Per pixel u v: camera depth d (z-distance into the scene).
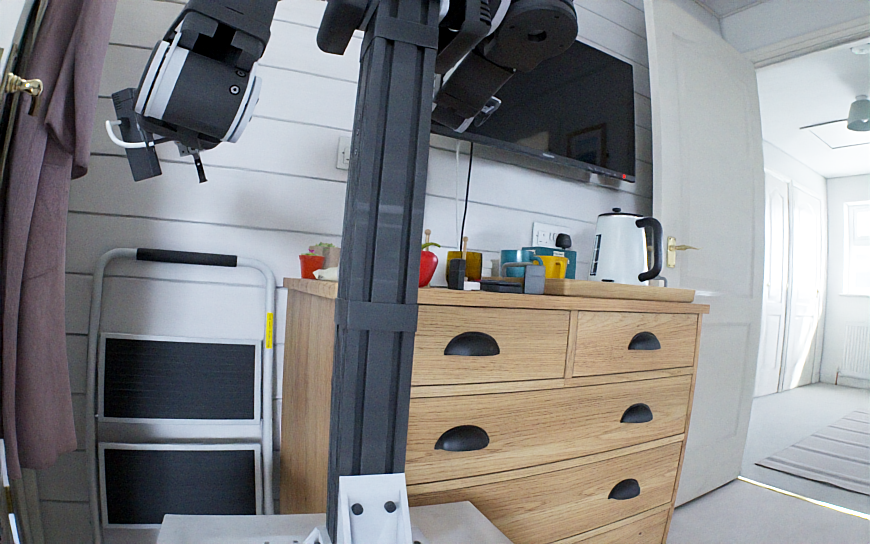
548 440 0.827
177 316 0.978
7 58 0.380
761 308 1.739
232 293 1.030
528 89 1.204
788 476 1.692
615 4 1.571
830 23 1.411
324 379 0.709
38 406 0.586
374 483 0.397
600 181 1.506
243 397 0.968
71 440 0.656
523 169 1.368
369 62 0.420
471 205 1.292
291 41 1.074
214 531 0.521
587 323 0.861
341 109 1.133
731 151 1.616
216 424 0.935
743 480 1.703
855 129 2.358
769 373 3.404
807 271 3.747
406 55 0.412
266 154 1.058
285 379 1.013
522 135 1.194
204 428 0.999
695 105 1.497
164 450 0.876
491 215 1.319
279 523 0.568
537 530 0.824
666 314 0.968
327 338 0.707
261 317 1.058
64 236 0.661
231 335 1.029
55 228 0.630
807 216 3.757
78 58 0.573
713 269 1.535
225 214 1.022
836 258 3.920
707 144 1.527
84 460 0.878
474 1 0.403
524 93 1.198
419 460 0.716
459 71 0.574
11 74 0.397
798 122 2.871
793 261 3.554
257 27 0.315
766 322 3.354
